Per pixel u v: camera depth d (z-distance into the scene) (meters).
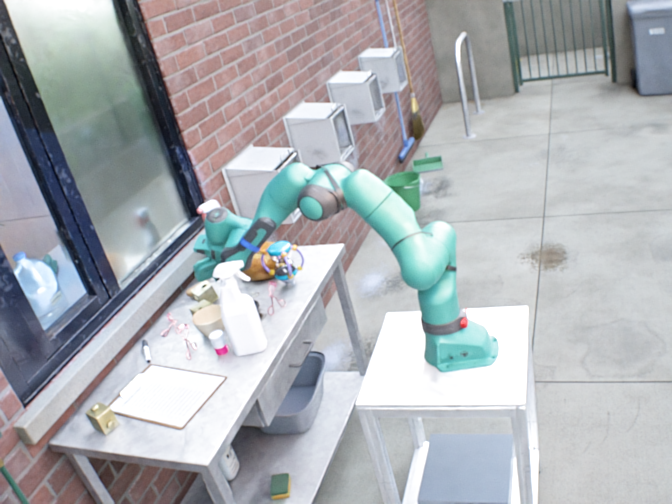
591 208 3.997
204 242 2.055
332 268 2.286
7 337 1.658
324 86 3.788
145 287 2.210
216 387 1.769
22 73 1.726
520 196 4.393
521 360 1.740
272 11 3.179
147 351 2.001
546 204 4.193
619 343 2.798
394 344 1.949
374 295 3.678
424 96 6.133
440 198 4.672
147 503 2.135
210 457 1.522
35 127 1.786
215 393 1.751
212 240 1.977
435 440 2.218
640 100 5.639
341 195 1.643
